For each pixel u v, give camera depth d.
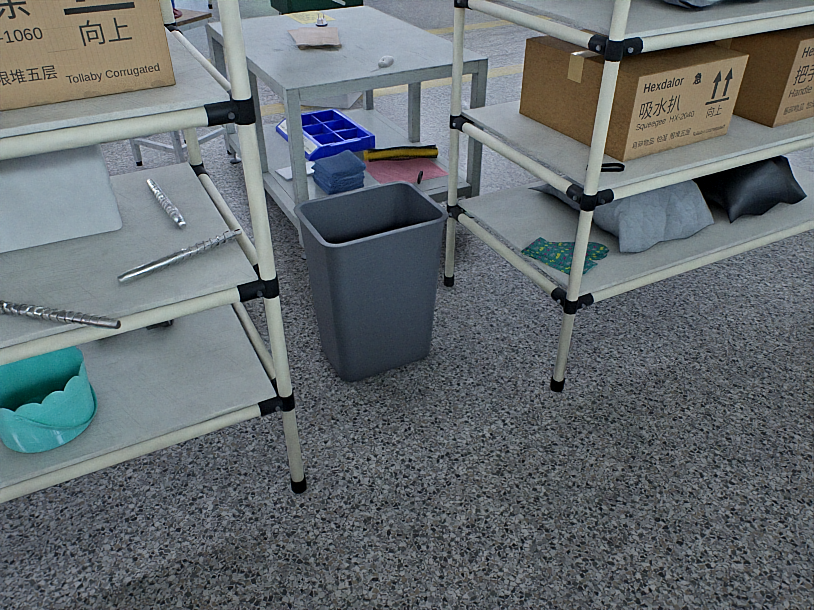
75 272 1.179
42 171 1.195
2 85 0.910
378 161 2.677
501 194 2.057
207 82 1.031
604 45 1.269
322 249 1.553
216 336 1.479
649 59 1.550
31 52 0.907
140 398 1.316
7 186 1.179
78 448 1.209
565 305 1.604
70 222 1.259
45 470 1.172
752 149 1.624
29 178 1.189
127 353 1.433
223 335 1.482
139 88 0.997
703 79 1.545
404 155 2.653
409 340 1.799
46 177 1.203
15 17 0.878
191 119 0.962
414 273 1.668
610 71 1.279
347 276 1.573
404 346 1.804
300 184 2.160
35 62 0.915
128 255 1.226
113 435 1.234
